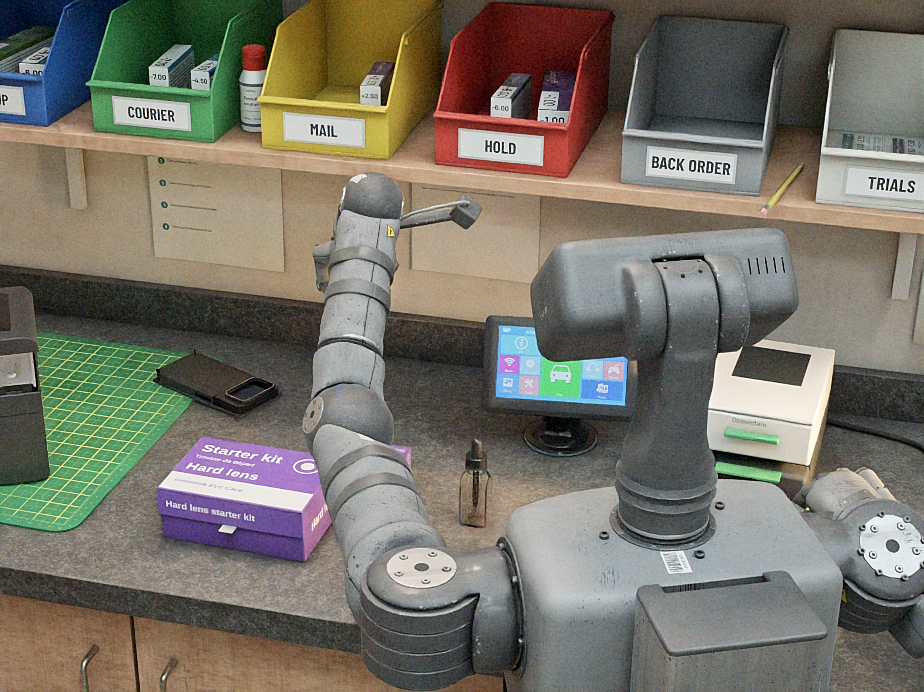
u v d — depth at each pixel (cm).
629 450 121.8
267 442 201.1
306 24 196.6
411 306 220.6
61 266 231.9
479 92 197.4
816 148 189.1
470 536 182.7
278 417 206.8
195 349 223.8
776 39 191.1
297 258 221.8
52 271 232.0
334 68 206.4
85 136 190.6
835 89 191.7
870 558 127.8
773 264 117.6
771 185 178.2
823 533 128.3
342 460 138.6
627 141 176.0
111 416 206.0
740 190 175.1
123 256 228.6
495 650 122.5
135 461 196.1
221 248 223.8
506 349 194.4
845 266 202.8
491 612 121.9
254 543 178.6
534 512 126.2
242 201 219.9
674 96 197.0
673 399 116.5
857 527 129.1
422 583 121.8
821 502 161.8
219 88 188.1
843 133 190.0
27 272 231.6
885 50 188.4
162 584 173.8
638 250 116.2
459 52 185.9
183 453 198.5
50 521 184.1
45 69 190.8
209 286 227.2
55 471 193.8
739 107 195.6
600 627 116.9
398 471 137.5
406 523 129.0
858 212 171.4
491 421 206.5
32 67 196.0
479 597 123.1
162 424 204.3
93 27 200.9
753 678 109.6
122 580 174.3
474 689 171.9
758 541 122.8
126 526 183.8
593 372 193.5
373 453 138.1
